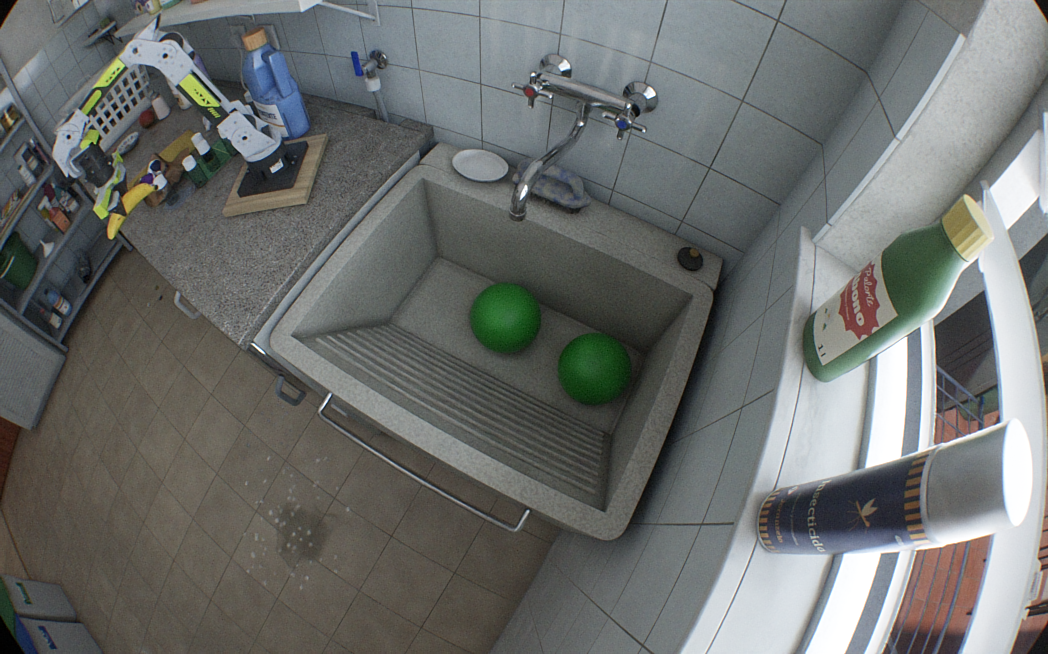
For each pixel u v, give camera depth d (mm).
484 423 716
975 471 98
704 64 487
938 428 1488
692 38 461
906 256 224
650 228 808
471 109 778
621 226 805
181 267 671
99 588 876
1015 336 154
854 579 245
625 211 828
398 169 838
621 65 556
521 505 668
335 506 1291
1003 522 73
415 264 1008
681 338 701
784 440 322
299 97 776
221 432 1361
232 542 1168
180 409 1378
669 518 488
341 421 1435
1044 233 172
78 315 1516
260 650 977
